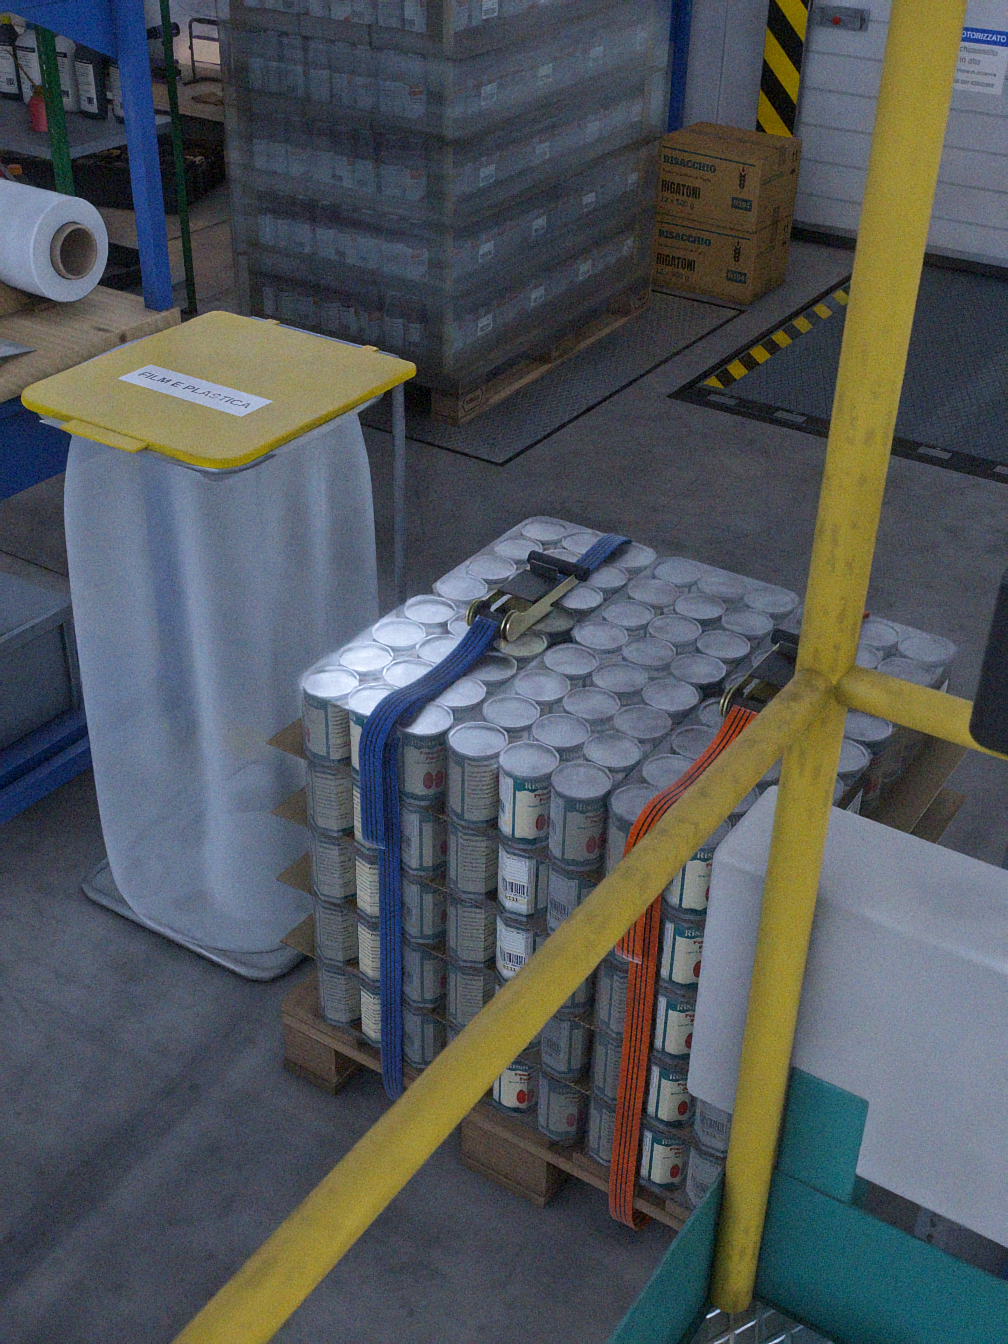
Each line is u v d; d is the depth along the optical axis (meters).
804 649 0.926
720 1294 1.235
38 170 6.242
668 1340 1.191
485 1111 2.211
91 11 2.422
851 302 0.818
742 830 1.098
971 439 4.534
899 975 1.039
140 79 2.498
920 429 4.587
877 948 1.039
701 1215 1.160
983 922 1.023
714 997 1.143
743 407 4.698
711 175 5.325
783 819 0.990
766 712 0.890
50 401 2.276
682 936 1.850
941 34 0.736
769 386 4.842
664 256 5.555
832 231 6.004
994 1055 1.025
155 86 7.143
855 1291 1.194
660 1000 1.922
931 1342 1.173
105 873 2.816
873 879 1.057
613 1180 2.112
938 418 4.657
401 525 2.621
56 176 4.648
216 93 6.989
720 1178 1.176
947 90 0.755
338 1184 0.605
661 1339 1.172
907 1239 1.139
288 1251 0.580
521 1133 2.187
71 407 2.259
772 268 5.537
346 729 2.050
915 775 2.088
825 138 5.864
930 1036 1.048
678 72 6.163
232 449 2.152
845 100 5.762
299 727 2.152
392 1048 2.259
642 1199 2.106
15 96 5.089
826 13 5.651
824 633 0.911
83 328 2.617
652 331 5.227
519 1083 2.156
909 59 0.743
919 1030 1.051
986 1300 1.122
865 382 0.828
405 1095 0.647
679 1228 2.087
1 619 3.047
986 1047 1.026
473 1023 0.682
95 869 2.815
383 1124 0.633
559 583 2.266
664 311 5.392
